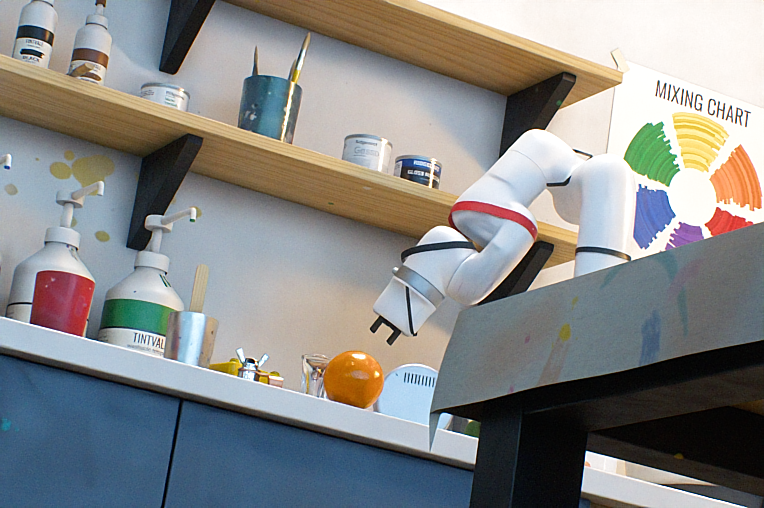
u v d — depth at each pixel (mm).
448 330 3581
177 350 2829
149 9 3429
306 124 3524
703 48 3922
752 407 1747
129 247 3343
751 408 1751
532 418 1663
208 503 2743
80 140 3338
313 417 2796
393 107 3604
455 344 1724
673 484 3317
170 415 2740
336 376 2836
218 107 3456
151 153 3350
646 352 1488
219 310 3398
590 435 1693
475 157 3661
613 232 3179
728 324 1413
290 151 3273
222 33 3481
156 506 2711
